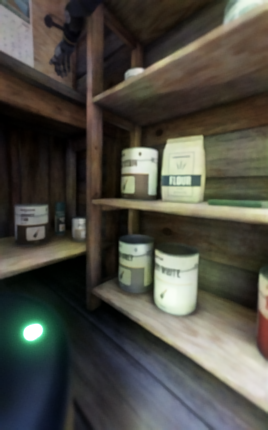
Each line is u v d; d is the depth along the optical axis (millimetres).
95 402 469
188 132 837
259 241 673
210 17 763
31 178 1299
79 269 1243
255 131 672
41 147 1340
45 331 325
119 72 1123
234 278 733
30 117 976
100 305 850
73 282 1064
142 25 859
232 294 739
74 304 859
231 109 719
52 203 1427
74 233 1081
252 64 512
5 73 610
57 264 1314
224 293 759
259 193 668
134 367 560
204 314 648
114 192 1038
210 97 685
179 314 639
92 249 796
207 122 780
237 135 710
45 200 1384
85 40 1349
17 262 742
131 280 775
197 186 629
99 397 479
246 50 464
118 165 1038
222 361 471
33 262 746
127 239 849
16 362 268
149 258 791
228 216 420
